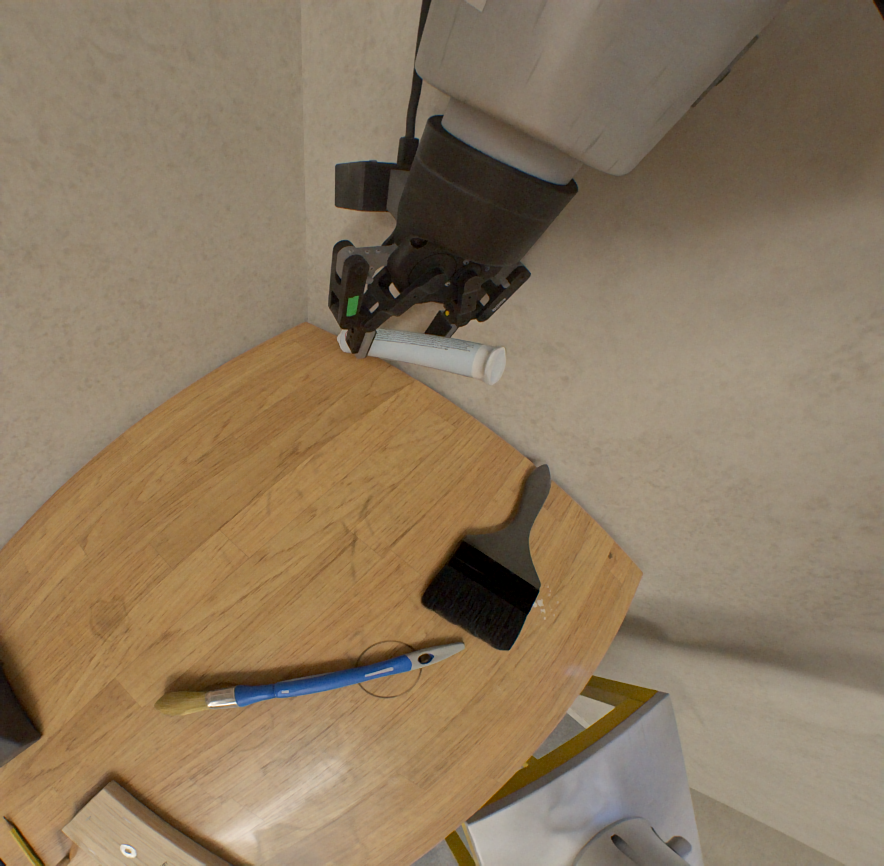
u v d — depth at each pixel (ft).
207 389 1.023
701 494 0.535
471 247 0.287
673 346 0.380
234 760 0.652
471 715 0.702
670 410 0.482
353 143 0.403
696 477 0.523
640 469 0.667
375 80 0.252
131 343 0.746
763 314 0.216
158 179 0.373
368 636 0.776
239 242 0.669
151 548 0.834
